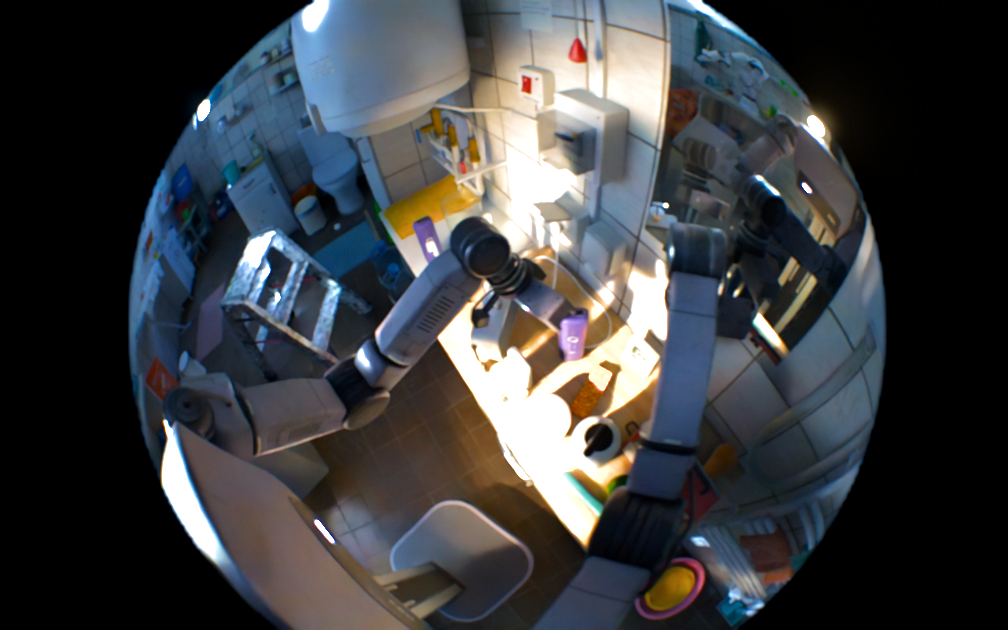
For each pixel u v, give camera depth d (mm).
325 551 254
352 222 2409
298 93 1761
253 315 1169
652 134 434
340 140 2246
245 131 1658
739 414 562
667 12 216
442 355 1756
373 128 636
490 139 903
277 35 986
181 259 2109
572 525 595
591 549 281
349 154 2193
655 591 1028
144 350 1251
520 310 862
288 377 1757
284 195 2244
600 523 287
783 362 405
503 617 1055
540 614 1052
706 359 302
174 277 1946
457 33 508
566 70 484
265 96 1543
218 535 113
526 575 973
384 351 501
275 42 1070
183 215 2161
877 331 132
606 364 769
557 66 494
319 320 1577
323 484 1424
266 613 80
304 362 1802
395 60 465
